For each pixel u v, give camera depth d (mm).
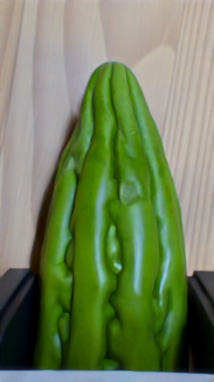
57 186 95
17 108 120
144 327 84
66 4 122
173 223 92
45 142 121
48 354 91
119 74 97
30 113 120
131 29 125
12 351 83
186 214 127
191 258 127
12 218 119
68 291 90
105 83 97
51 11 122
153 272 87
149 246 86
